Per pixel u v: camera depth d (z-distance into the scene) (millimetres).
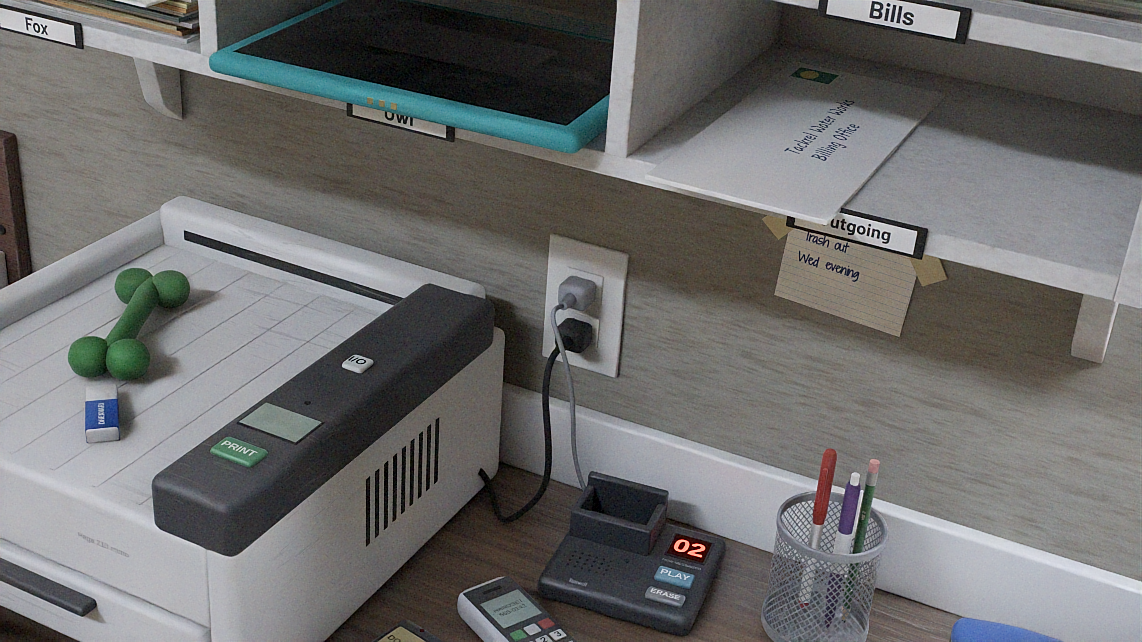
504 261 1249
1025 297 1058
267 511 968
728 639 1132
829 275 1118
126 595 1021
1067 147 905
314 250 1256
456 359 1159
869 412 1153
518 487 1290
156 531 972
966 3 738
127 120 1376
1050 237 785
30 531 1036
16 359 1140
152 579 994
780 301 1148
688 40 886
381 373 1084
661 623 1124
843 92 958
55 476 1010
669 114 890
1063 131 929
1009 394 1094
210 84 1314
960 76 1007
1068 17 727
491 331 1202
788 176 828
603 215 1187
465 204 1243
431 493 1184
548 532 1236
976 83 1001
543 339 1259
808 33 1042
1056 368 1070
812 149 866
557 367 1270
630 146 845
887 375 1132
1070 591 1120
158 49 967
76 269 1240
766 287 1148
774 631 1128
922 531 1156
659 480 1250
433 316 1165
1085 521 1108
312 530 1028
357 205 1295
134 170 1398
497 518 1249
